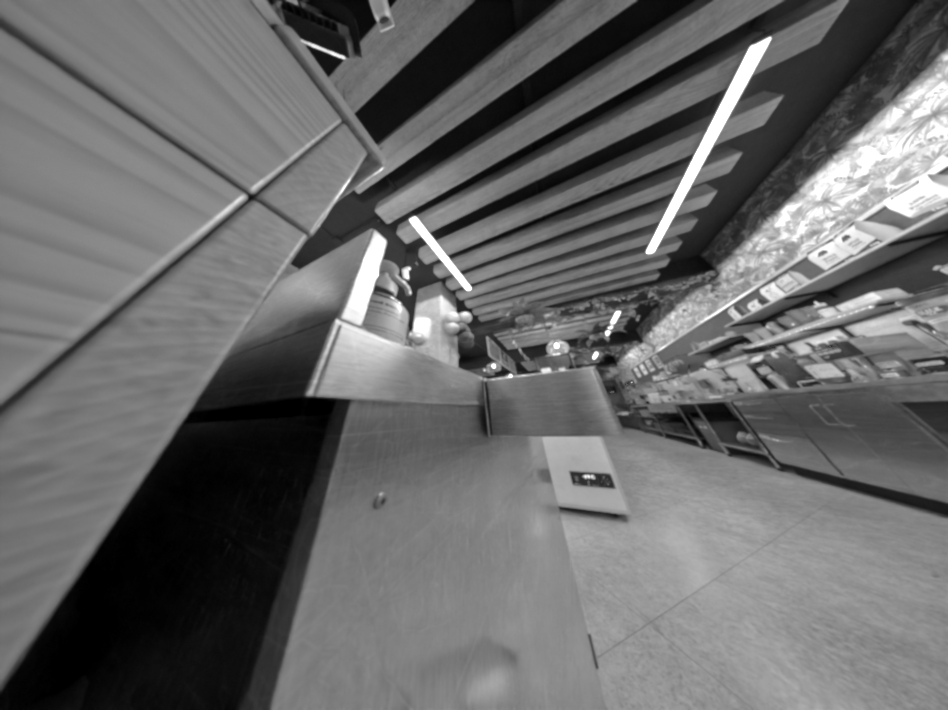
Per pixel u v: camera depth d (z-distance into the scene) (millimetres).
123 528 173
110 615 125
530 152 1490
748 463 1997
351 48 431
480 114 1290
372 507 79
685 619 571
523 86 1125
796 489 1368
